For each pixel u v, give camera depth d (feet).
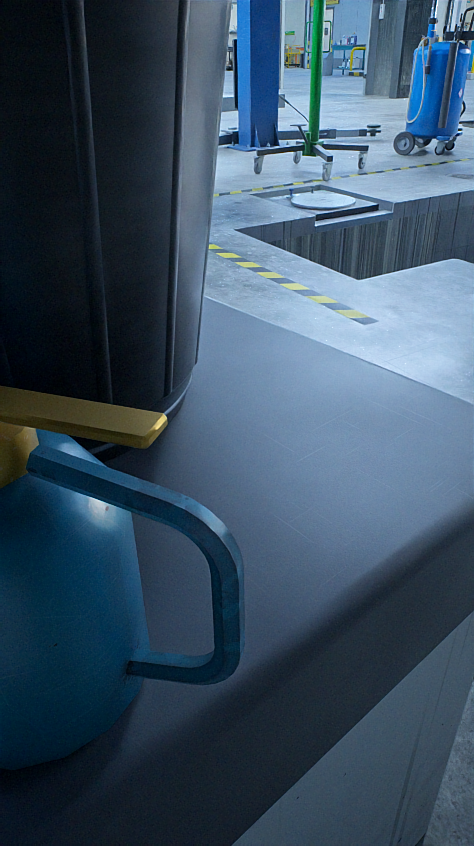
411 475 1.125
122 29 0.766
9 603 0.547
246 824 0.900
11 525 0.553
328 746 1.002
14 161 0.773
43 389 0.989
